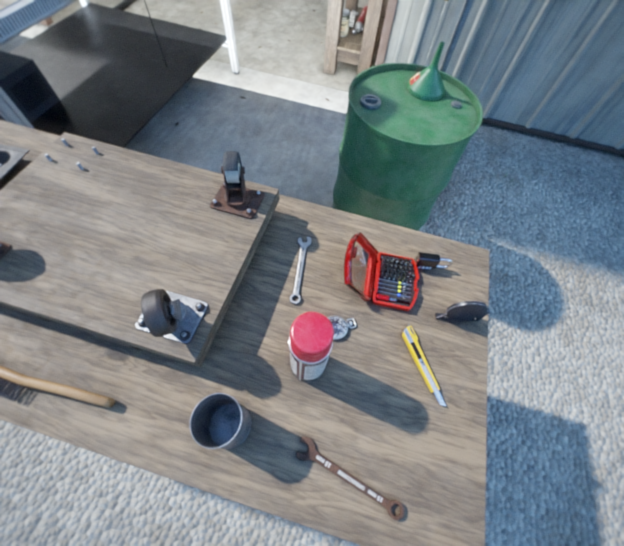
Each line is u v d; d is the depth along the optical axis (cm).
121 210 66.6
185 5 281.7
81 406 54.6
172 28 216.1
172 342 53.8
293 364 52.1
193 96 218.2
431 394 59.7
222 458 52.3
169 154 189.1
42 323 61.1
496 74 198.7
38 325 60.9
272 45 258.5
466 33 185.6
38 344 59.2
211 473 51.2
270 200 70.8
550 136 218.4
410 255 75.1
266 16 282.1
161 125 201.3
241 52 250.1
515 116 216.3
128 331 54.2
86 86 178.5
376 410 57.6
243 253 63.5
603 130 208.6
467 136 100.4
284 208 79.5
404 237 77.6
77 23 210.7
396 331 65.4
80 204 66.6
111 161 73.3
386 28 192.3
